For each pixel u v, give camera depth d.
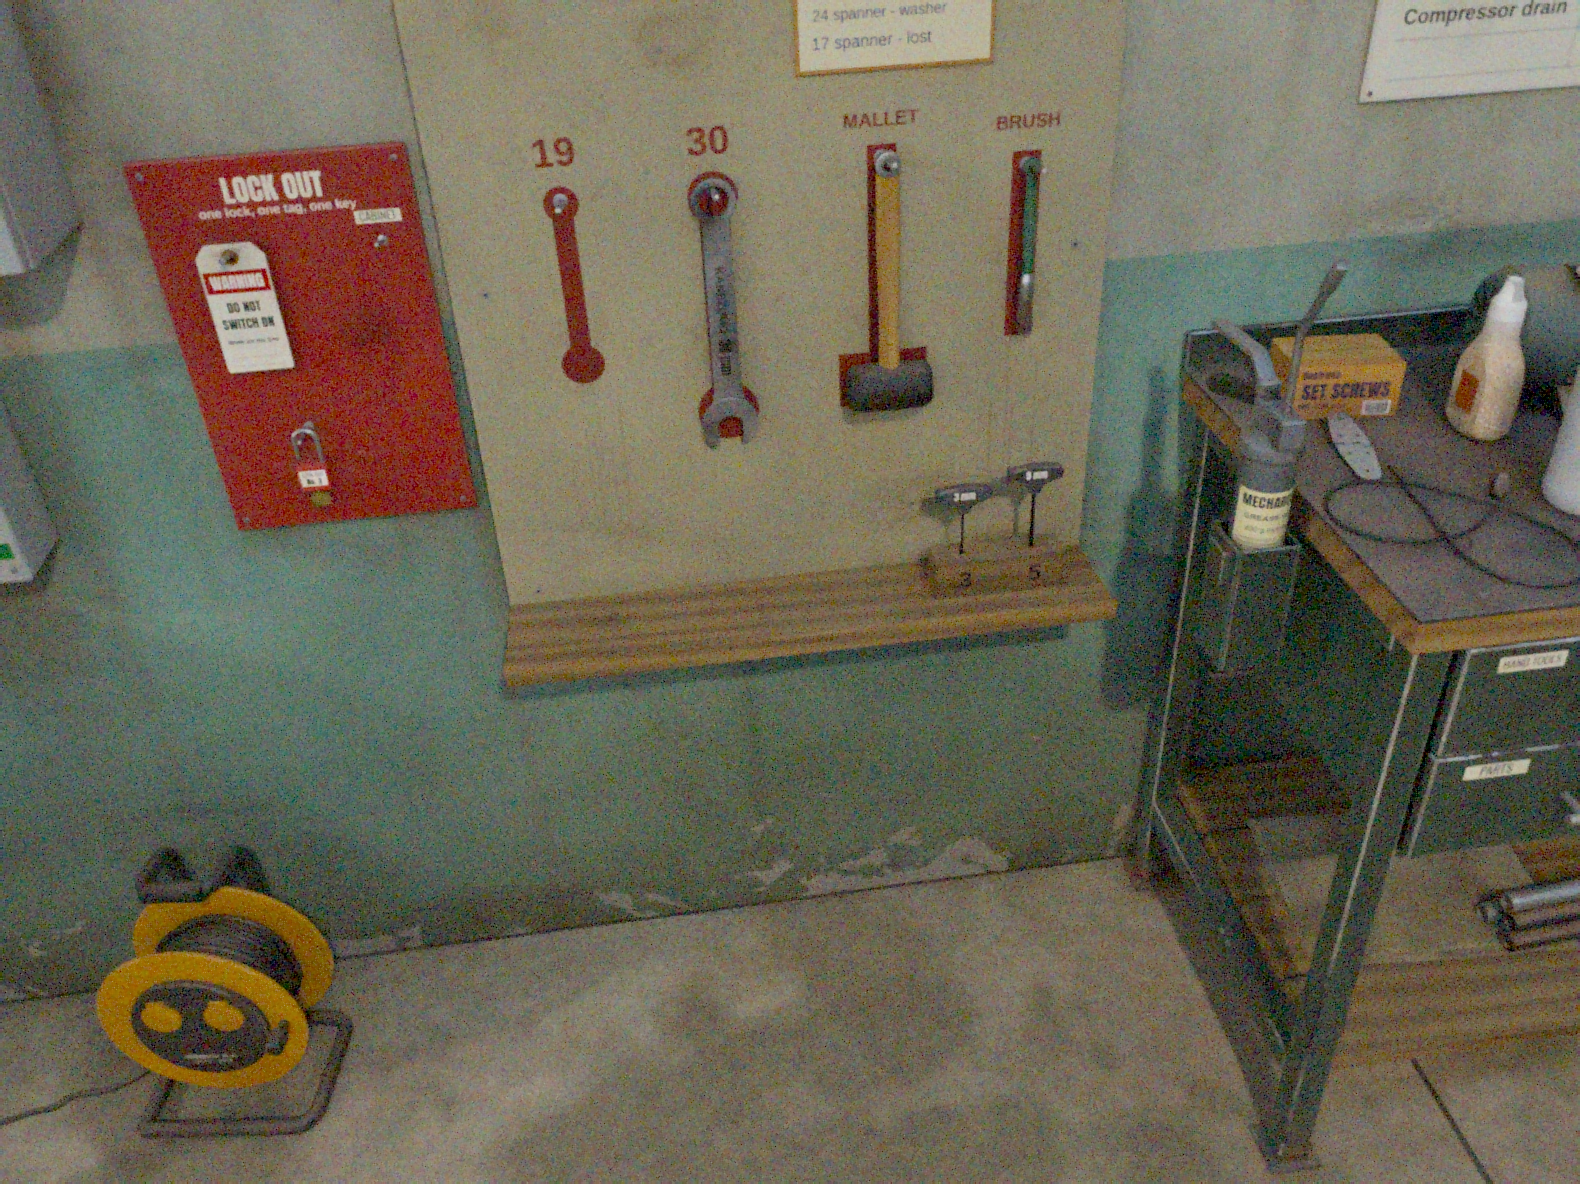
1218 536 1.464
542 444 1.634
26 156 1.330
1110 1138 1.797
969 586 1.717
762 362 1.614
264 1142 1.845
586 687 1.895
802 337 1.604
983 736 2.049
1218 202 1.624
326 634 1.788
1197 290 1.685
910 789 2.089
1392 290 1.723
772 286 1.563
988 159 1.515
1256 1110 1.824
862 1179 1.762
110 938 2.032
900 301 1.596
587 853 2.070
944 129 1.490
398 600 1.774
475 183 1.452
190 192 1.440
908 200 1.529
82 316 1.513
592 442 1.642
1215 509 1.793
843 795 2.077
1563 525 1.369
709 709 1.947
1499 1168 1.738
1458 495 1.418
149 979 1.739
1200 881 1.939
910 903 2.165
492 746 1.930
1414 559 1.327
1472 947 1.781
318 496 1.623
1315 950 1.575
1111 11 1.445
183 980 1.737
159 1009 1.749
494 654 1.842
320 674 1.821
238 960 1.786
